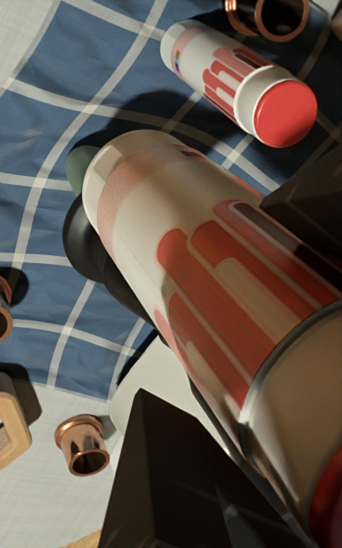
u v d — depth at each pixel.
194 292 0.090
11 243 0.352
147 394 0.083
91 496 0.518
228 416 0.078
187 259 0.095
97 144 0.338
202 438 0.081
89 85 0.317
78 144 0.334
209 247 0.093
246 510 0.068
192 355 0.088
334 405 0.063
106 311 0.407
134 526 0.056
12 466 0.461
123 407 0.431
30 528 0.516
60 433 0.450
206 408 0.195
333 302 0.072
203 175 0.114
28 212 0.346
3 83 0.300
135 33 0.309
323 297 0.073
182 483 0.064
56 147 0.330
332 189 0.062
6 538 0.513
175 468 0.067
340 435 0.060
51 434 0.455
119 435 0.484
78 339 0.411
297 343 0.071
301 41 0.345
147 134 0.144
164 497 0.059
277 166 0.391
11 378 0.409
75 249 0.271
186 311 0.090
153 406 0.080
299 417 0.066
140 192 0.118
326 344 0.069
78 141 0.333
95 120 0.329
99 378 0.439
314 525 0.063
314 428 0.063
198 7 0.313
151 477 0.061
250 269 0.084
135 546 0.053
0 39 0.287
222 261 0.089
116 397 0.424
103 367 0.434
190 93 0.340
